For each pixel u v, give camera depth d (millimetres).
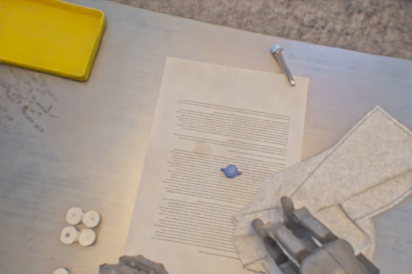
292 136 755
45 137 750
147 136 753
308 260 498
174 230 702
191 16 1837
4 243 695
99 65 794
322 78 792
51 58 794
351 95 782
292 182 709
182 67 795
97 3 835
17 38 805
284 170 721
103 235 699
